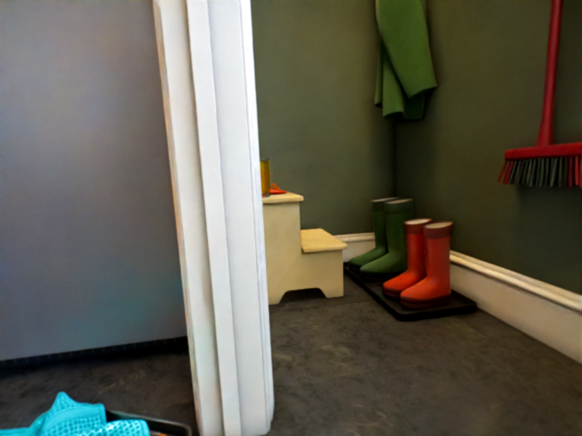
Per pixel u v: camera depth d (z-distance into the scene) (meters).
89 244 0.775
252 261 0.544
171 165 0.528
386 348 0.867
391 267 1.362
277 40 1.429
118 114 0.743
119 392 0.738
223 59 0.487
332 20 1.459
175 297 0.833
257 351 0.571
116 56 0.725
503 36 0.933
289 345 0.905
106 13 0.709
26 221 0.742
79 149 0.740
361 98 1.539
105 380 0.785
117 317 0.813
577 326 0.767
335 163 1.565
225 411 0.564
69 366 0.853
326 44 1.471
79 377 0.802
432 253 1.086
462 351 0.837
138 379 0.783
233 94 0.497
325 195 1.580
